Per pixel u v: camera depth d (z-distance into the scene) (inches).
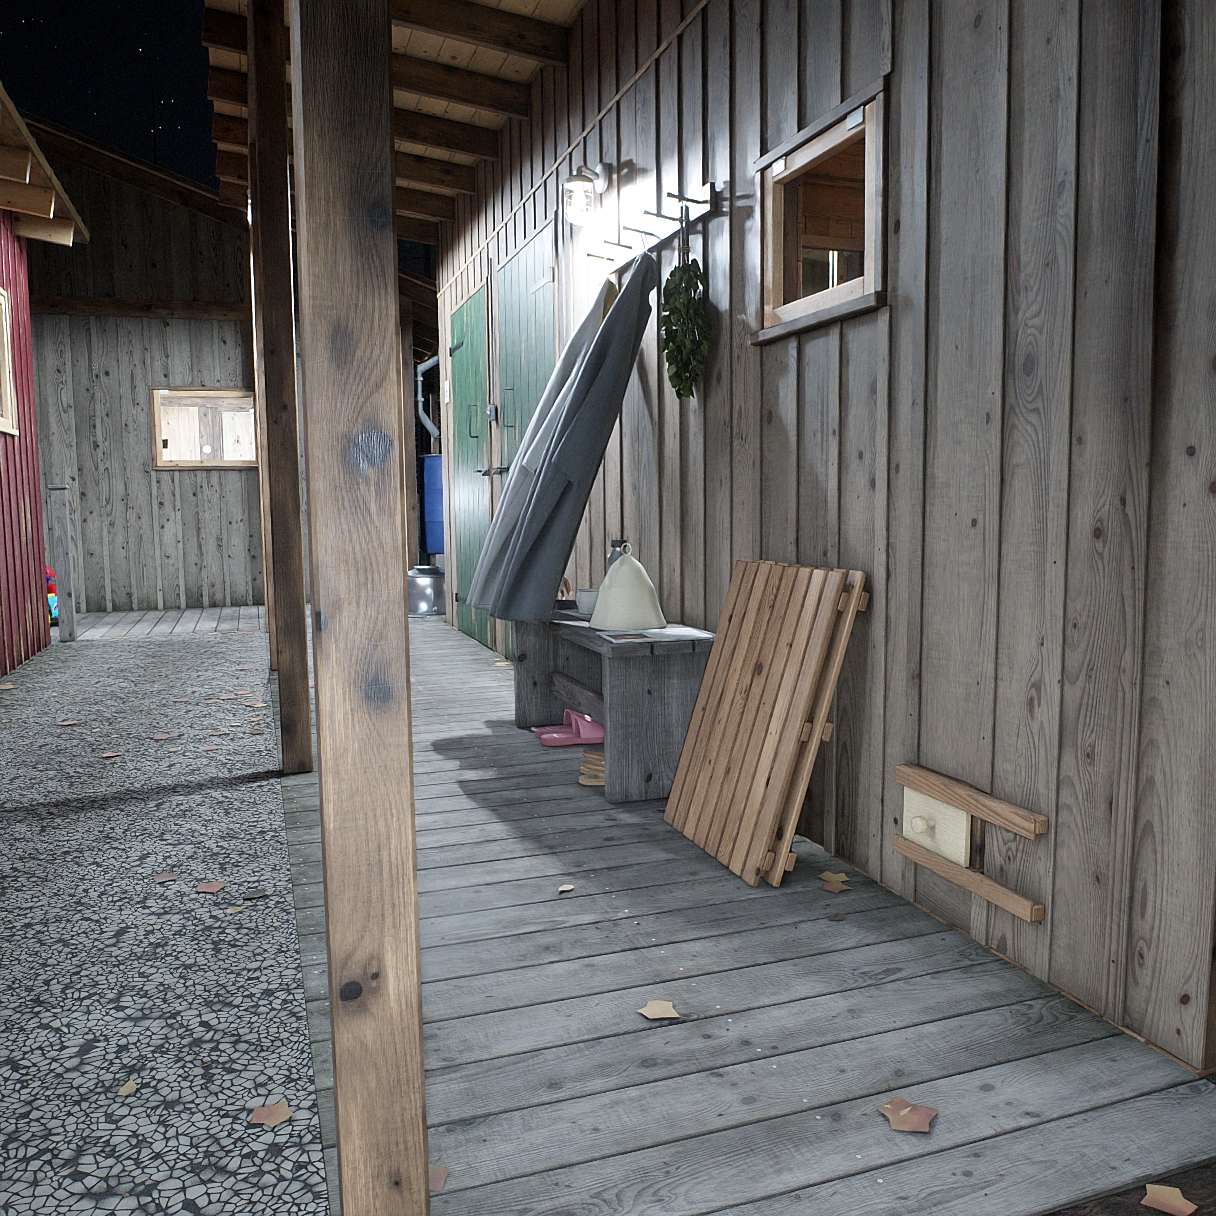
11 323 216.14
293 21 36.92
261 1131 52.77
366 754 39.92
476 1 150.53
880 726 85.13
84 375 307.90
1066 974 66.54
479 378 223.76
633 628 116.05
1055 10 63.38
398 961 41.16
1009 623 70.35
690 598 122.01
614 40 136.34
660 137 124.00
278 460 119.53
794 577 92.60
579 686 136.71
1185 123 55.02
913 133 77.62
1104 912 63.26
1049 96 64.31
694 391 118.16
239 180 228.31
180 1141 51.90
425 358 422.90
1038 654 67.83
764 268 100.60
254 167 190.88
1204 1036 56.79
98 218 304.86
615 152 137.98
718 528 113.82
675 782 103.48
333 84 37.09
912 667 80.58
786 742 86.36
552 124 164.70
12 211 219.13
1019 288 67.83
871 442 85.05
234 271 318.89
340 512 38.70
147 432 315.29
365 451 38.78
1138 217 57.99
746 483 106.87
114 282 307.77
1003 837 71.85
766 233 99.86
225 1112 54.45
